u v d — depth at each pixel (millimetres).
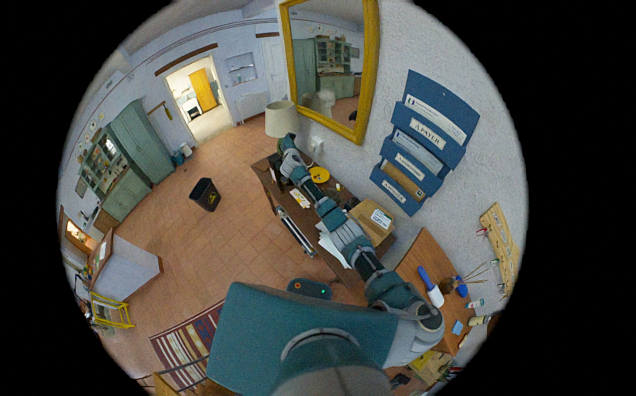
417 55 142
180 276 1416
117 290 796
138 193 2141
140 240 1732
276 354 93
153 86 1239
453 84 110
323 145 888
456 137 203
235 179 2192
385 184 551
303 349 72
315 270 1408
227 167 2378
